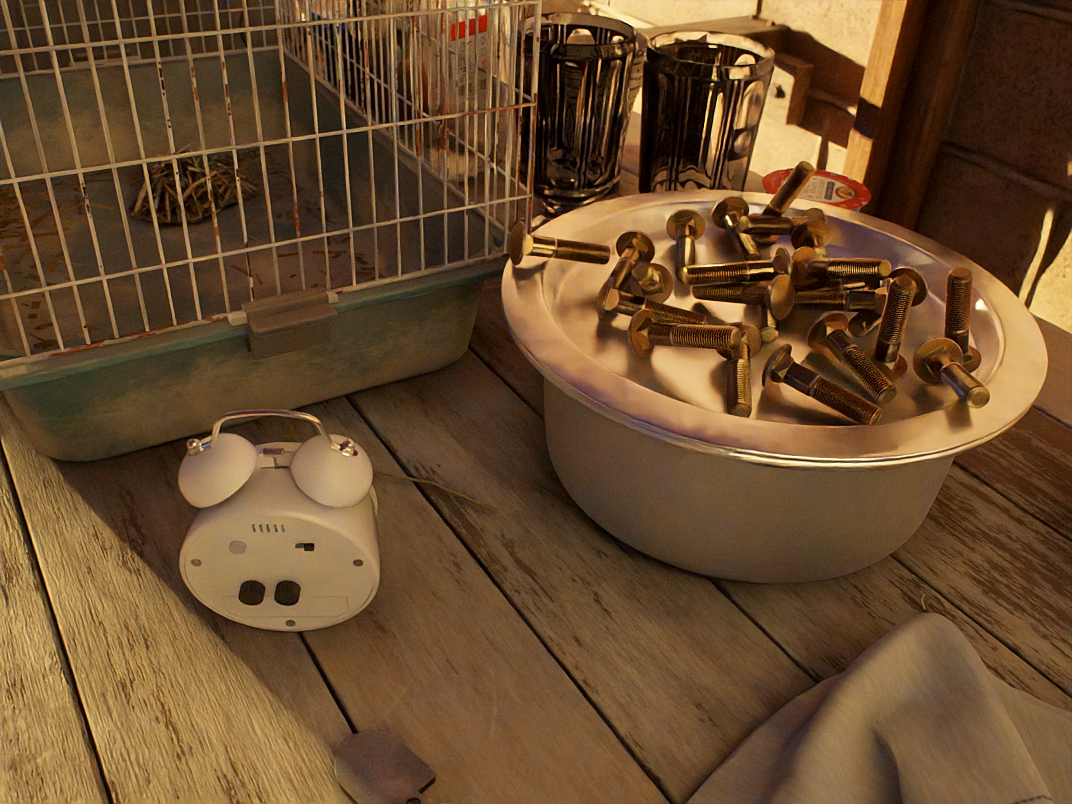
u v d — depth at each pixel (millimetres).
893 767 401
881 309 504
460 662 458
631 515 492
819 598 501
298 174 905
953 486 579
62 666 446
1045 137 1283
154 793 397
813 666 465
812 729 393
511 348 684
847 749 394
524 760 417
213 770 407
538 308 496
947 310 470
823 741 387
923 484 477
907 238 583
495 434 602
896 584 511
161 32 1045
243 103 939
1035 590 512
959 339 476
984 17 1309
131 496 542
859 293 508
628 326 514
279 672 449
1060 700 454
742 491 453
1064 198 1277
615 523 504
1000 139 1337
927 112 1367
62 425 536
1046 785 397
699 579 508
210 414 579
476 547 521
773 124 1681
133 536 517
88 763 406
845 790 387
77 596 481
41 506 533
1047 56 1252
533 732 428
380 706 436
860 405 444
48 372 490
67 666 448
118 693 436
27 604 475
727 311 531
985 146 1359
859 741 406
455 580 501
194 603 481
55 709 427
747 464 444
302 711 432
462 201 676
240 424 600
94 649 455
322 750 417
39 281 723
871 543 484
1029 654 476
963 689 406
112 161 463
